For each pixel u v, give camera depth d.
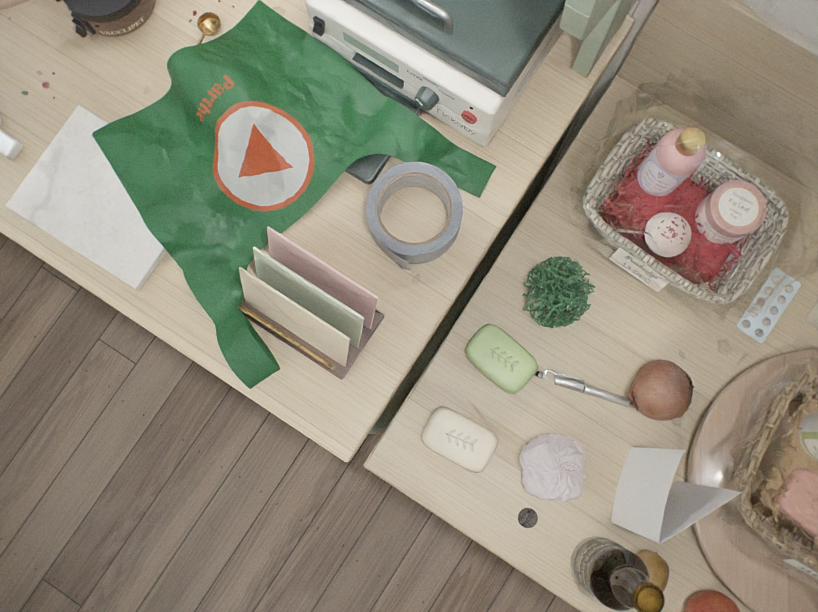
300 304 0.896
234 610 1.743
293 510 1.776
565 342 1.028
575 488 0.950
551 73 0.970
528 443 1.008
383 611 1.741
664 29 0.944
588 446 1.007
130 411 1.814
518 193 0.946
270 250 0.884
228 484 1.786
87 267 0.936
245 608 1.744
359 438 0.902
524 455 0.962
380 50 0.873
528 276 1.012
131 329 1.843
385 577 1.752
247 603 1.746
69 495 1.785
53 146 0.945
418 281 0.930
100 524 1.774
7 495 1.786
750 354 1.024
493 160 0.953
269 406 0.908
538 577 0.982
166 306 0.928
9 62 0.977
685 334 1.029
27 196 0.935
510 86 0.839
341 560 1.759
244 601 1.746
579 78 0.969
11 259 1.872
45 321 1.848
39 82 0.973
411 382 1.508
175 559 1.761
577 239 1.050
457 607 1.741
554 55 0.974
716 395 1.016
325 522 1.772
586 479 1.001
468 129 0.927
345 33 0.887
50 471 1.793
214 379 1.824
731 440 0.967
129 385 1.823
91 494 1.785
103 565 1.760
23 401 1.819
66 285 1.861
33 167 0.941
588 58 0.919
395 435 1.011
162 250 0.925
